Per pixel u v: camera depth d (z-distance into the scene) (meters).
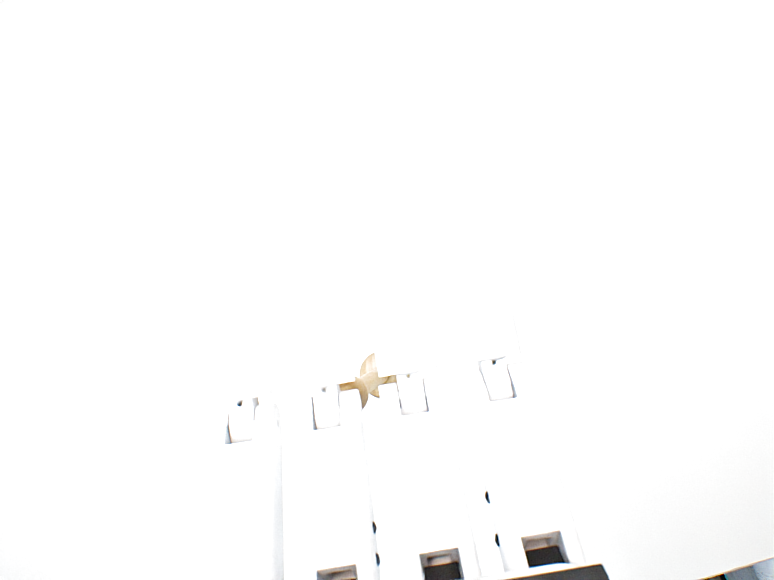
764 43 0.294
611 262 0.296
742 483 0.282
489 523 0.295
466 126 0.309
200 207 0.324
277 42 0.325
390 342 0.151
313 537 0.130
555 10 0.308
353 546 0.128
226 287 0.153
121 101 0.334
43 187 0.336
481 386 0.148
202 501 0.313
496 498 0.132
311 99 0.320
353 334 0.309
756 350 0.285
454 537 0.127
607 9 0.304
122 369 0.323
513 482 0.133
